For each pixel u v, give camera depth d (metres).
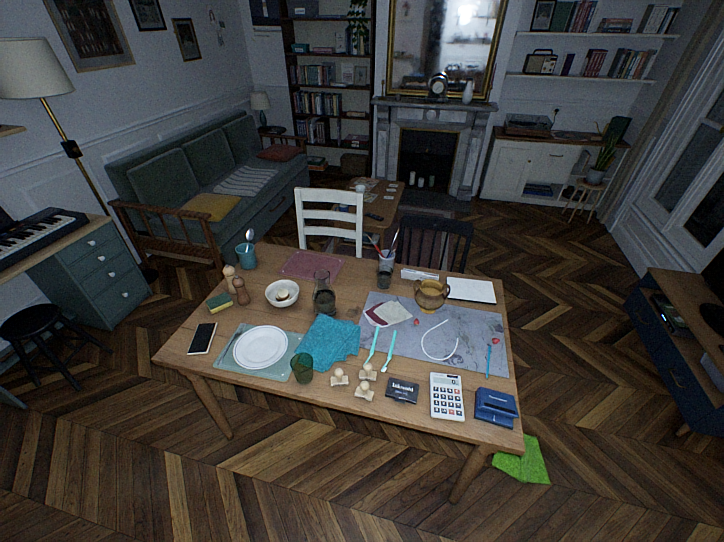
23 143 1.928
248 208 2.758
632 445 1.653
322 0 3.330
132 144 2.600
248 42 3.779
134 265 2.318
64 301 2.123
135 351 2.097
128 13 2.409
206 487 1.499
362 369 1.138
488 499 1.467
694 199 2.330
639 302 2.103
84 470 1.553
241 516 1.414
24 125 1.920
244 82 3.875
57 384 1.910
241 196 2.882
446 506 1.445
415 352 1.192
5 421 1.736
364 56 3.312
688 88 2.492
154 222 2.536
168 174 2.577
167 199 2.579
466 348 1.207
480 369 1.136
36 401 1.826
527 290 2.575
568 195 3.704
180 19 2.841
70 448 1.631
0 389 1.663
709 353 1.547
